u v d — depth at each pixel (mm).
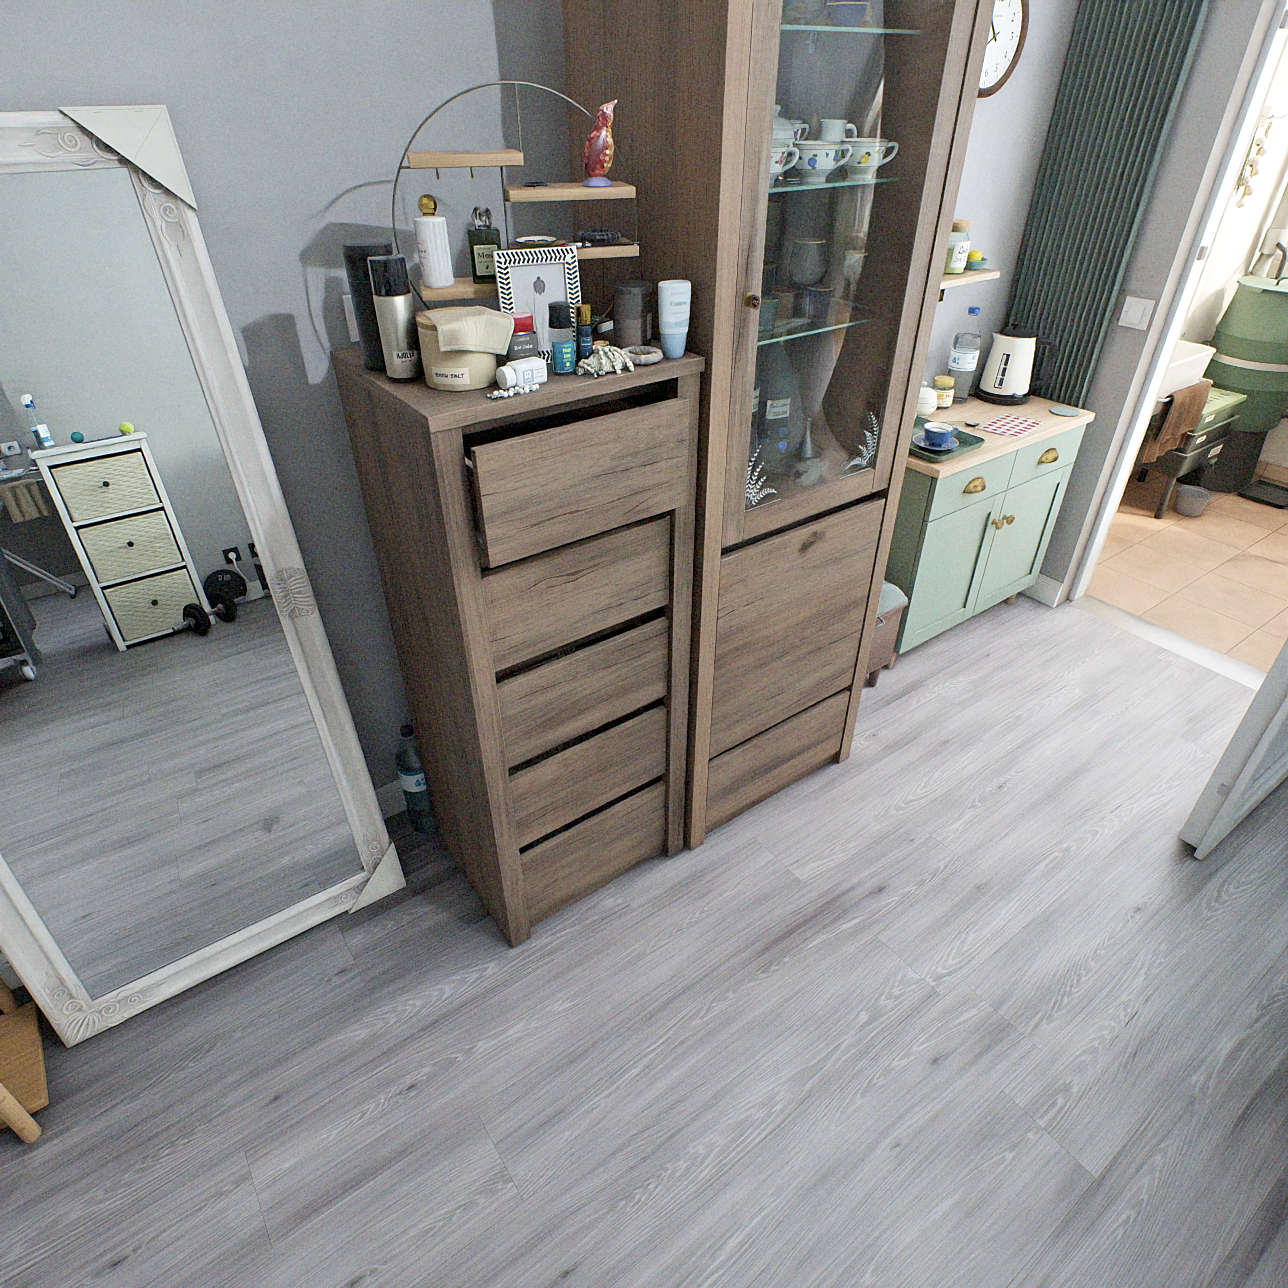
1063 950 1845
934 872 2028
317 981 1789
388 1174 1472
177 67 1242
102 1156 1499
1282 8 2058
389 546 1539
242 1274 1349
